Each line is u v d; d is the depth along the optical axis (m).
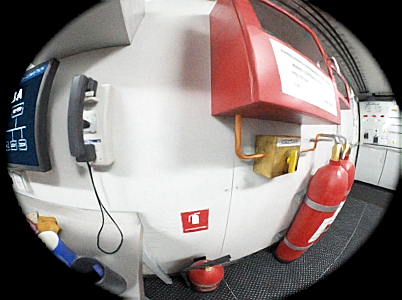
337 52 0.478
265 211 0.500
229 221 0.437
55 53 0.111
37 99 0.101
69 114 0.147
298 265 0.367
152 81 0.288
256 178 0.438
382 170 0.734
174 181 0.345
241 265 0.523
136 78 0.272
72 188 0.243
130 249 0.186
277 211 0.538
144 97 0.289
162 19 0.240
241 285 0.319
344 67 0.680
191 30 0.283
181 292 0.266
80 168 0.252
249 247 0.549
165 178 0.336
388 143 0.627
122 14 0.101
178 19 0.257
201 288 0.241
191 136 0.343
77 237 0.151
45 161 0.140
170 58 0.288
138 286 0.076
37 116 0.111
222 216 0.420
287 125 0.456
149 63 0.274
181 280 0.383
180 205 0.362
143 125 0.300
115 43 0.208
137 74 0.271
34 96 0.093
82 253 0.105
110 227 0.251
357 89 0.964
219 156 0.377
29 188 0.145
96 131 0.223
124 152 0.293
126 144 0.293
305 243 0.399
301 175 0.551
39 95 0.102
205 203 0.387
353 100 1.062
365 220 0.408
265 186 0.463
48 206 0.177
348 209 0.765
